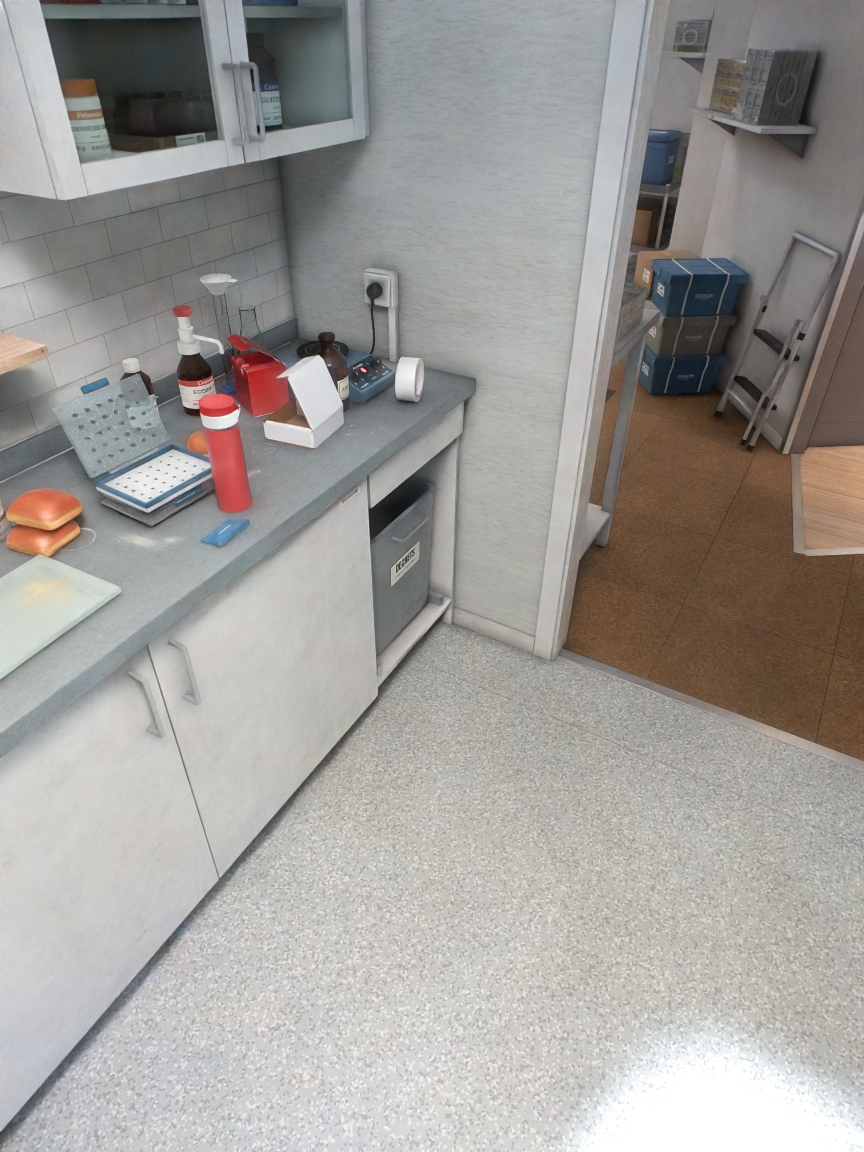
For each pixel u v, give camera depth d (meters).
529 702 2.261
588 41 1.458
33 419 1.577
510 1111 1.420
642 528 3.026
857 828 1.916
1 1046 1.242
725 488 3.283
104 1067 1.477
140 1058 1.490
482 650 2.445
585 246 1.657
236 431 1.373
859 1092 1.447
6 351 1.330
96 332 1.643
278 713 1.689
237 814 1.671
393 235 1.898
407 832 1.902
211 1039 1.518
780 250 3.469
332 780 2.030
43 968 1.272
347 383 1.792
